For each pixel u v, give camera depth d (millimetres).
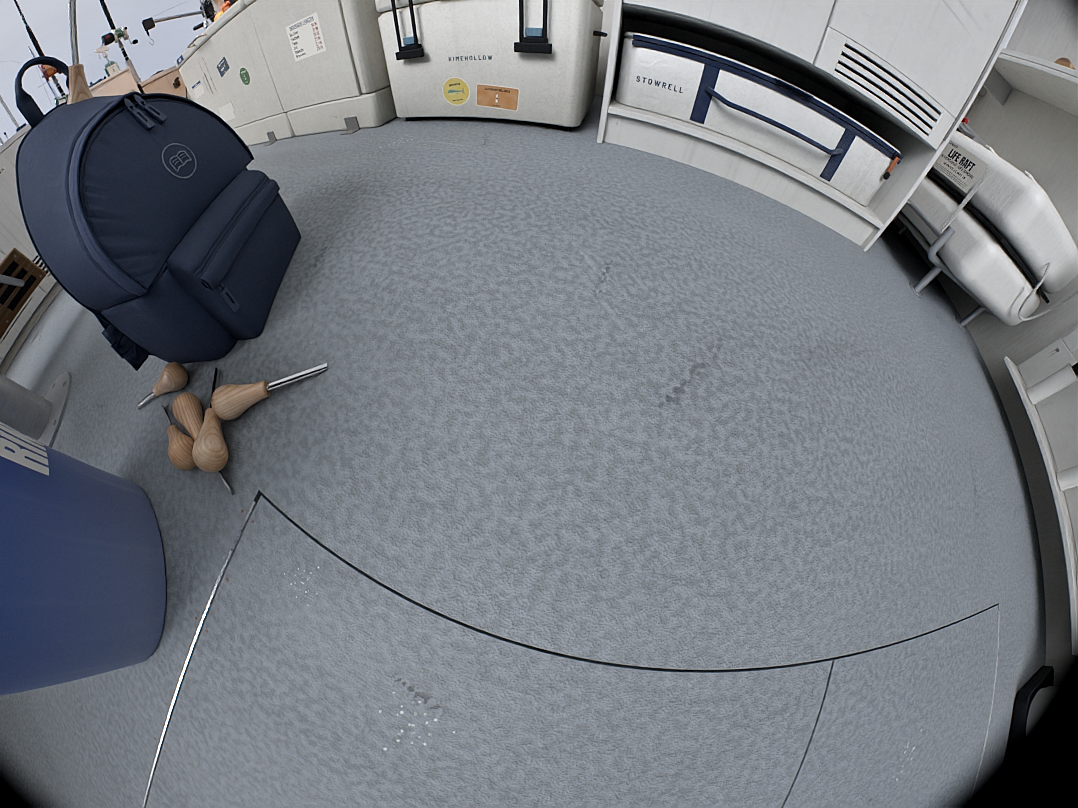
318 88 696
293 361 303
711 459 222
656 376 278
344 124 801
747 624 121
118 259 141
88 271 121
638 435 245
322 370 291
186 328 238
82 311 421
